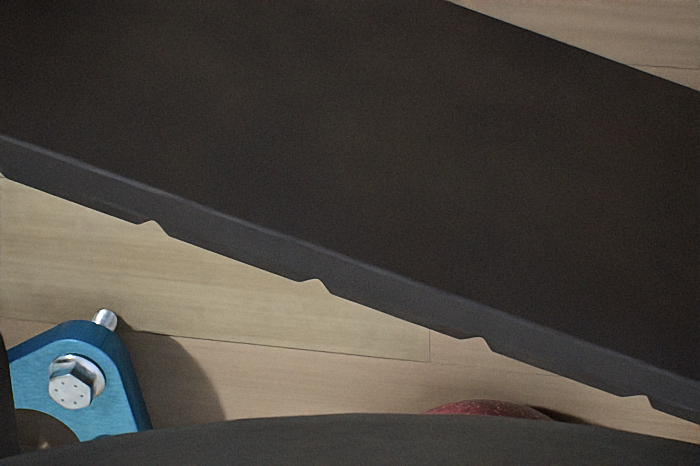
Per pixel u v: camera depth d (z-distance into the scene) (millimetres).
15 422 171
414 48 338
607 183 322
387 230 294
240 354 423
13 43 305
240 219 287
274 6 336
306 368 421
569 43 356
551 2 351
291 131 308
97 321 418
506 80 338
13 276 422
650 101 347
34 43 306
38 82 299
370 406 424
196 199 287
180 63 314
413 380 417
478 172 314
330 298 407
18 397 415
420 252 293
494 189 311
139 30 318
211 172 293
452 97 329
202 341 423
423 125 320
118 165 288
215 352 424
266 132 305
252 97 312
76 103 297
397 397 421
